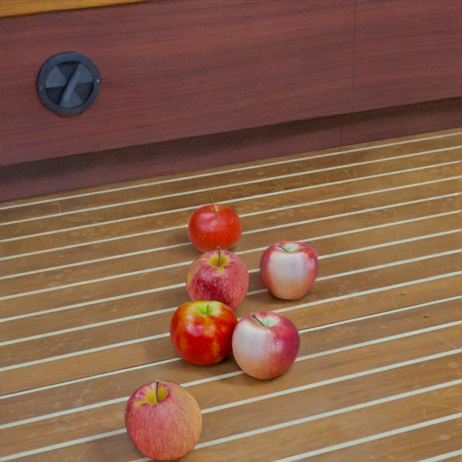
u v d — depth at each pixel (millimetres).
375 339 1288
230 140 1750
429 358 1250
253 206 1626
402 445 1107
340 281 1416
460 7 1760
